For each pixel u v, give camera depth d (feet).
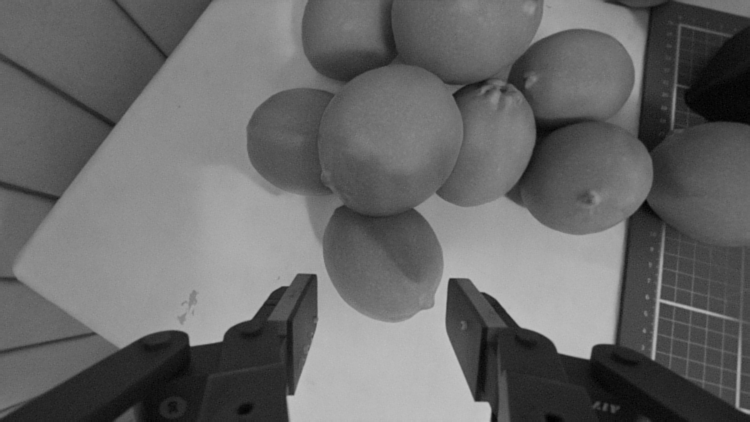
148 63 1.053
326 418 0.608
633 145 0.501
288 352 0.276
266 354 0.219
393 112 0.371
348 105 0.386
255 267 0.663
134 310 0.646
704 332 0.626
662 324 0.629
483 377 0.276
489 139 0.492
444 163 0.415
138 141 0.717
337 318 0.643
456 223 0.680
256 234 0.676
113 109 1.024
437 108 0.396
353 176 0.392
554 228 0.570
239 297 0.651
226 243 0.672
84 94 0.924
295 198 0.691
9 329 1.079
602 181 0.487
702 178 0.533
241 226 0.679
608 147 0.495
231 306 0.648
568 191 0.513
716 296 0.639
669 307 0.635
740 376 0.610
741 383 0.608
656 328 0.628
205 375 0.222
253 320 0.263
